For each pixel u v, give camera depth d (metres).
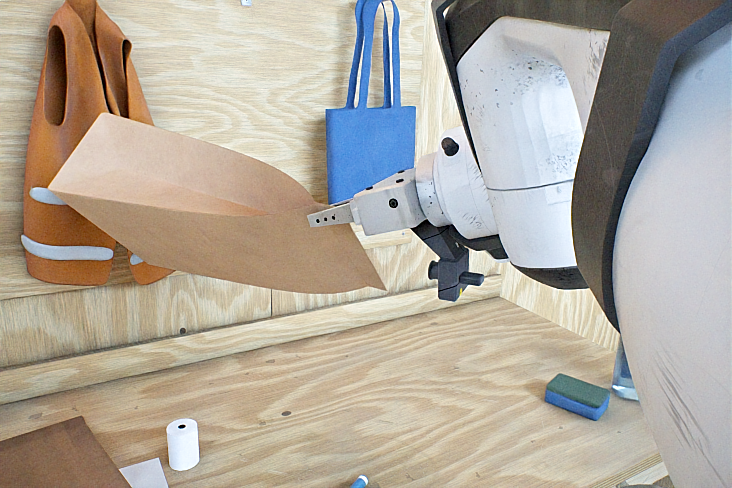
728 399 0.078
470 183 0.387
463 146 0.394
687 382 0.089
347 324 1.242
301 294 1.186
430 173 0.419
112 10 0.864
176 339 1.049
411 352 1.151
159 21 0.901
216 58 0.961
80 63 0.820
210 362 1.084
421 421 0.919
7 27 0.804
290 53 1.024
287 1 0.996
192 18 0.925
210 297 1.083
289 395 0.981
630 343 0.117
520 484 0.782
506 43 0.242
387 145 1.111
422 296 1.333
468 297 1.413
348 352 1.142
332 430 0.887
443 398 0.988
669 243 0.098
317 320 1.199
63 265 0.859
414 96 1.184
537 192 0.277
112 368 1.002
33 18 0.816
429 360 1.120
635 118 0.106
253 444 0.847
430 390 1.012
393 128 1.110
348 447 0.848
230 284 1.097
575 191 0.135
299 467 0.801
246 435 0.868
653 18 0.102
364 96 1.037
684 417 0.090
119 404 0.937
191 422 0.800
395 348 1.166
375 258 1.259
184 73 0.941
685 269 0.093
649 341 0.103
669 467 0.104
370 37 1.019
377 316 1.280
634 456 0.850
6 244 0.875
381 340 1.199
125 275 0.979
